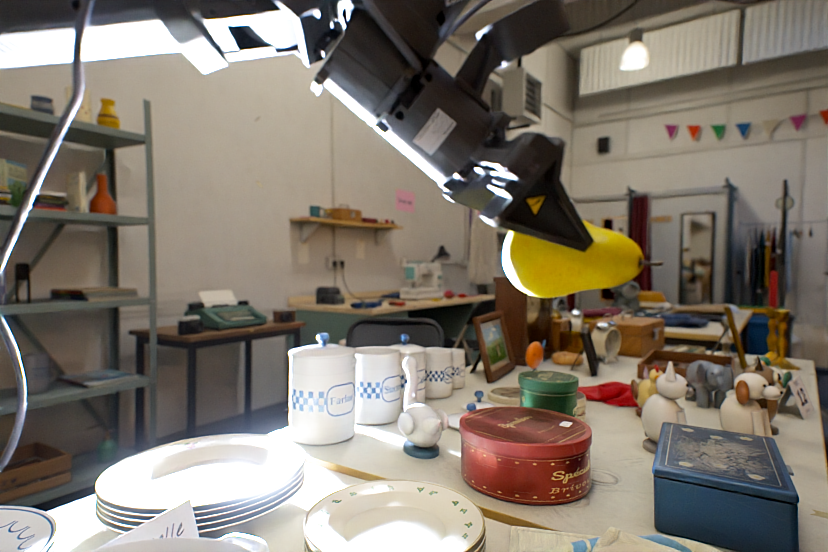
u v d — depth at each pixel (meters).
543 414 0.843
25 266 2.301
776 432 1.031
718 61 6.873
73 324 2.701
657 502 0.652
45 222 2.555
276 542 0.620
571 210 0.345
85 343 2.746
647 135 8.006
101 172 2.757
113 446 2.616
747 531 0.612
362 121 4.420
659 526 0.651
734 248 7.452
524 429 0.767
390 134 0.353
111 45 0.339
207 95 3.263
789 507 0.595
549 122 7.821
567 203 0.341
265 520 0.671
